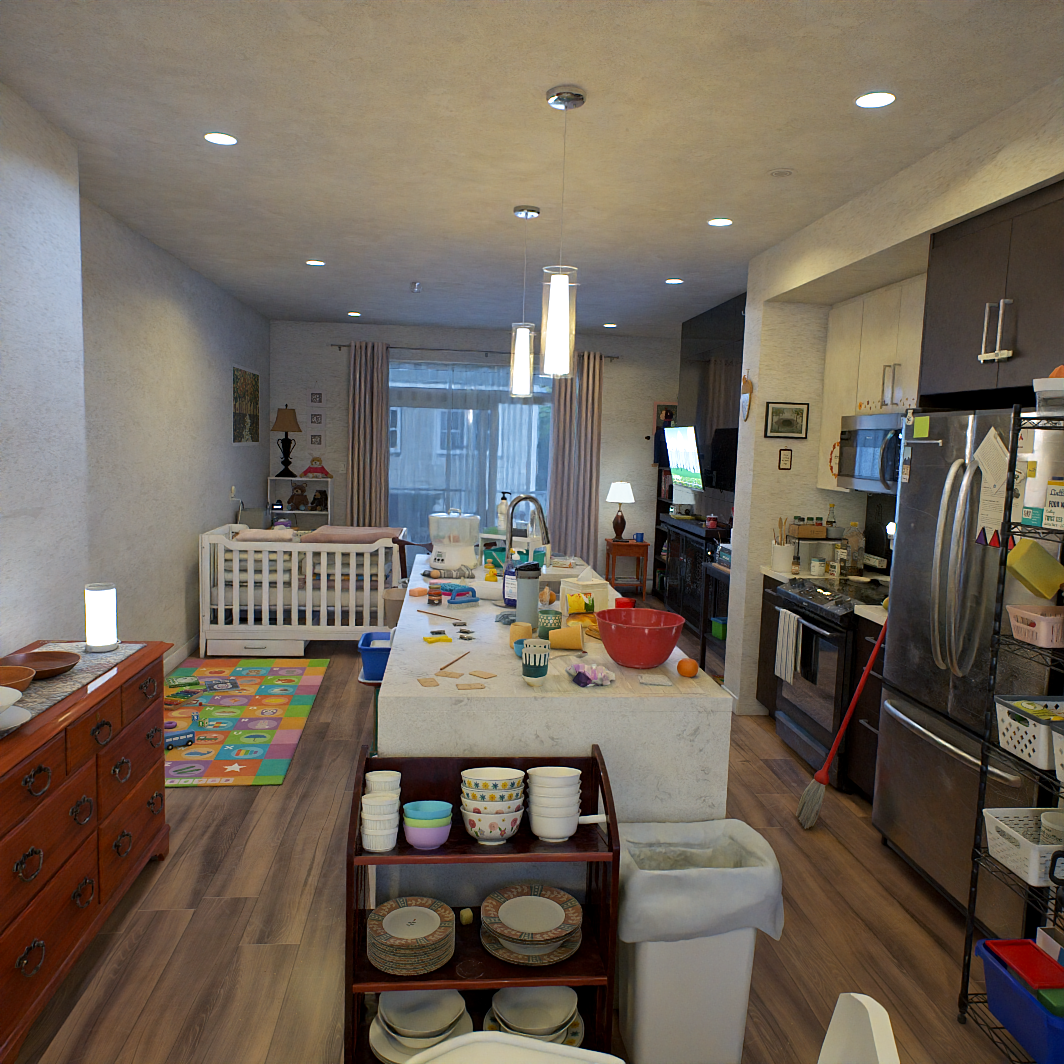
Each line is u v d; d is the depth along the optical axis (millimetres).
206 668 5777
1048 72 2520
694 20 2274
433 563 4516
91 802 2488
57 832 2313
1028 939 2396
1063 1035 2100
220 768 4082
